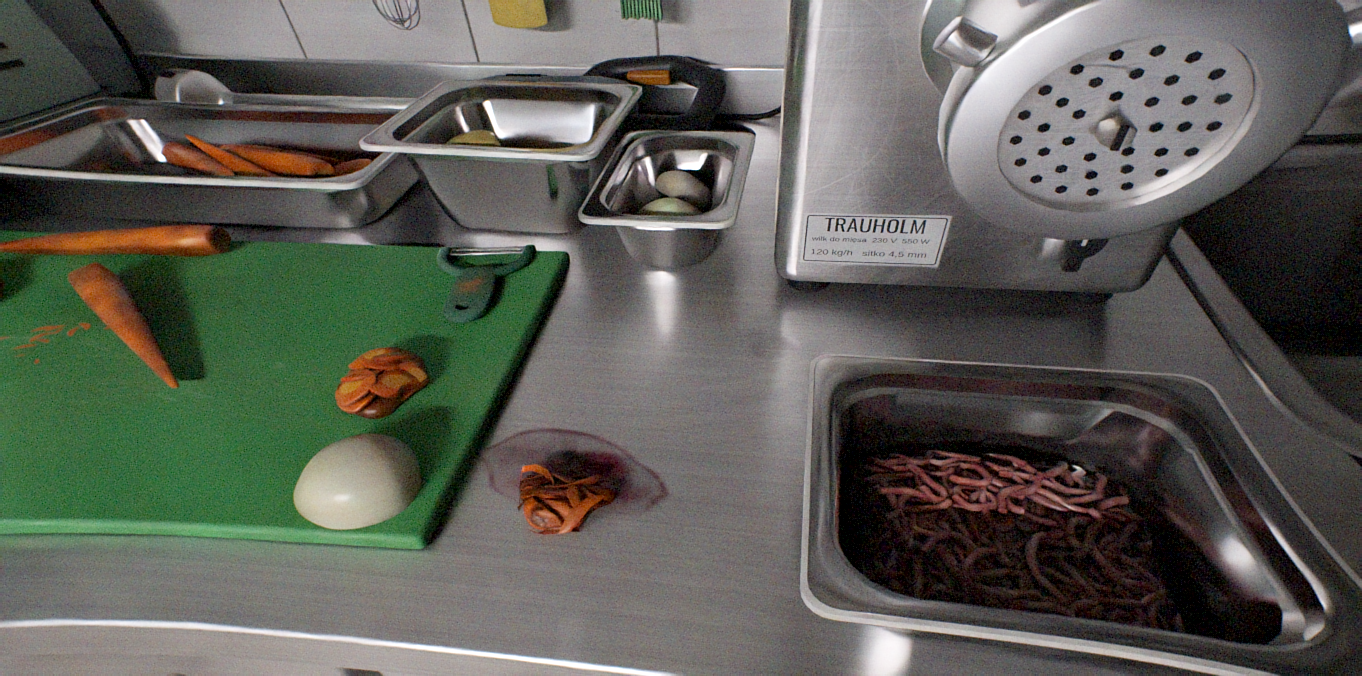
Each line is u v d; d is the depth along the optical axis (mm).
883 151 435
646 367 477
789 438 420
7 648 374
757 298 537
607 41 817
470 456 413
